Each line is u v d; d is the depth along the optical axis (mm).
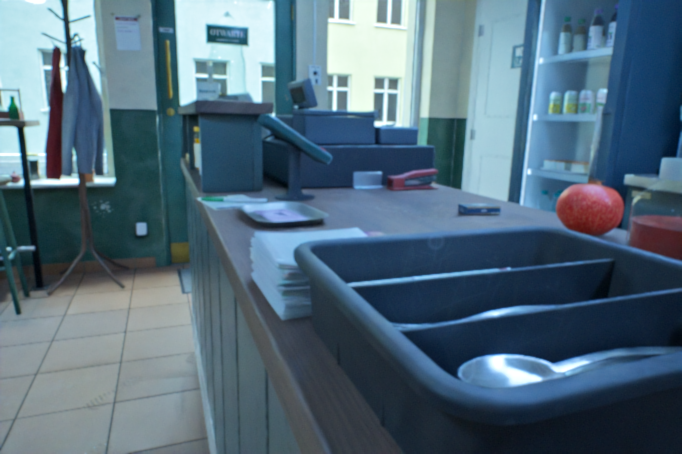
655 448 234
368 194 1135
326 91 3685
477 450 193
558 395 181
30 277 3239
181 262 3593
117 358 2186
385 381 256
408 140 1300
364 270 412
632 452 228
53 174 2935
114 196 3324
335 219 840
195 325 1919
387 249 417
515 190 2531
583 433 209
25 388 1931
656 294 324
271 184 1268
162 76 3277
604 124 1998
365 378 286
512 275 369
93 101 2836
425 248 430
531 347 293
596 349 314
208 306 1197
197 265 1564
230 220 811
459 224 823
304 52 3563
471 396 178
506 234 460
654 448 234
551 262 471
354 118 1233
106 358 2184
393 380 245
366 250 410
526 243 470
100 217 3322
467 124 3959
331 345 346
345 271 406
